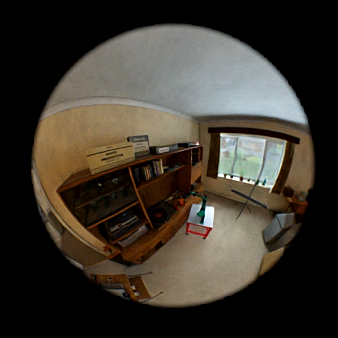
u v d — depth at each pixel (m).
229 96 0.577
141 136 0.694
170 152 0.868
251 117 1.002
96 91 0.293
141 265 0.632
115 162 0.470
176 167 1.231
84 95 0.243
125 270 0.451
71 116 0.256
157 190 1.284
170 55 0.180
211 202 2.094
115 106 0.571
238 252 0.612
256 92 0.309
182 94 0.681
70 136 0.308
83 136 0.417
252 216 1.209
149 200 1.178
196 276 0.441
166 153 0.821
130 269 0.502
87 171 0.425
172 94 0.677
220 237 1.059
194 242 1.089
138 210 0.931
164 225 0.918
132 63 0.192
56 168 0.220
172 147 0.930
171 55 0.181
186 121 1.604
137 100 0.690
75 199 0.305
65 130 0.248
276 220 0.468
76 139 0.366
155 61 0.219
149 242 0.705
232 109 0.915
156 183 1.239
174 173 1.570
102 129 0.549
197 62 0.227
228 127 1.444
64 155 0.288
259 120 0.967
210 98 0.720
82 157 0.446
